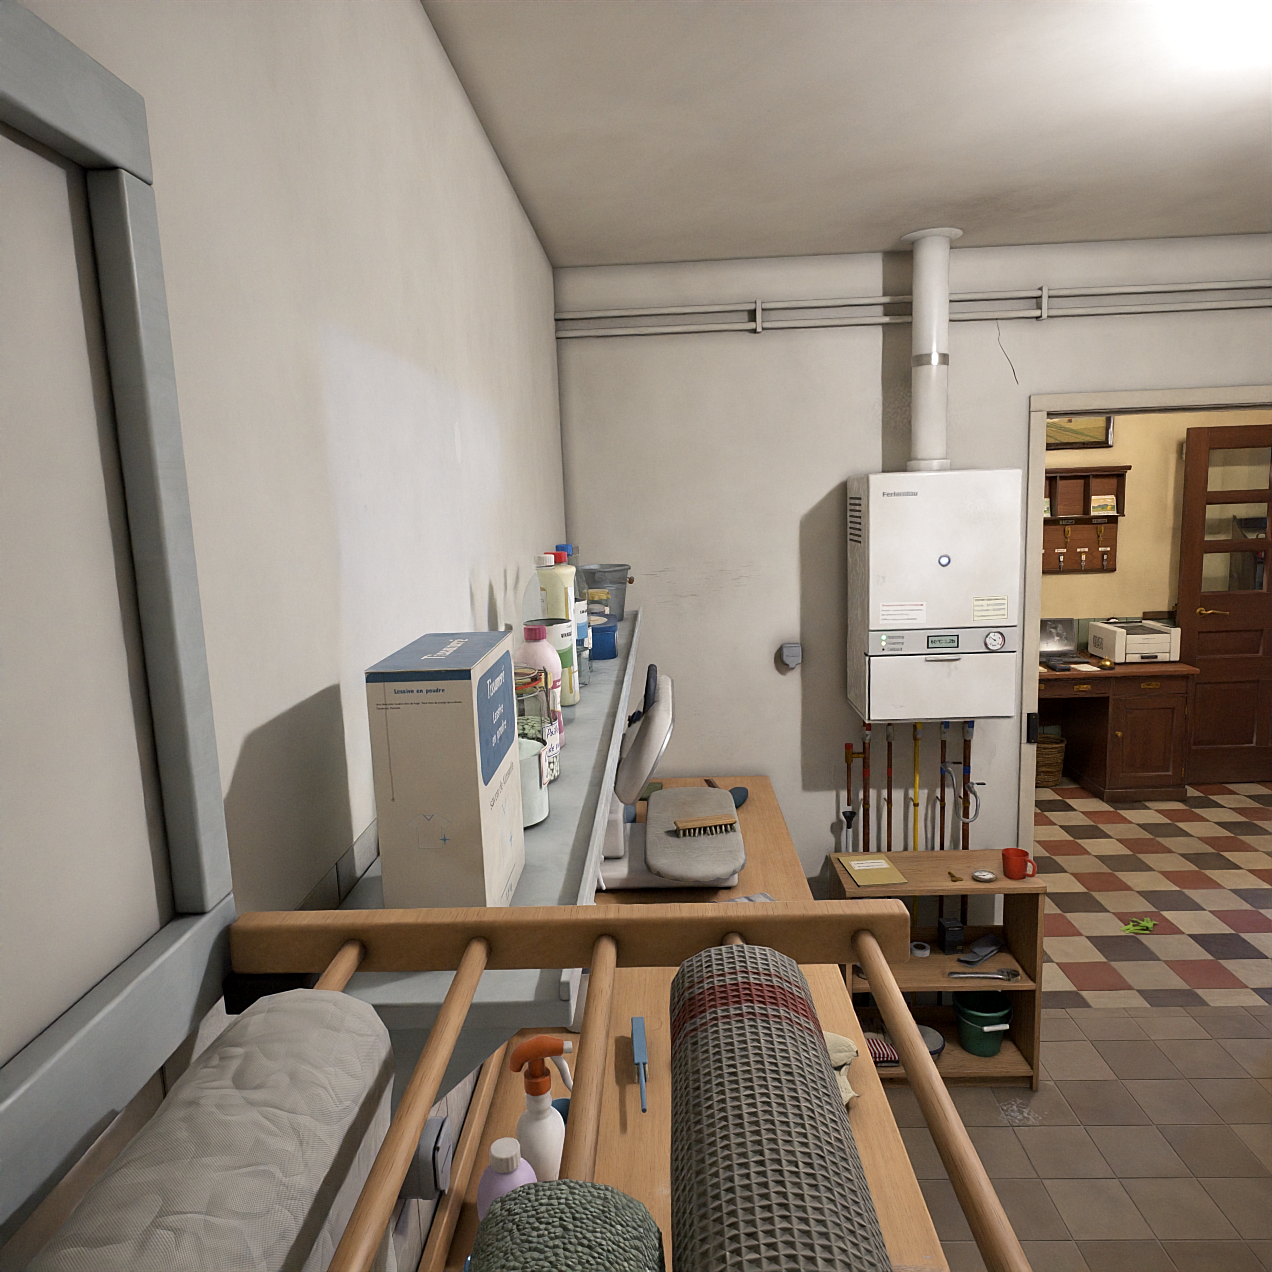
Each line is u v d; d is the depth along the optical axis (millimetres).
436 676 704
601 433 2850
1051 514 5457
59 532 476
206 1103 400
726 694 2966
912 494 2526
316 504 828
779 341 2789
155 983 508
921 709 2619
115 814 516
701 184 2068
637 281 2777
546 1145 1131
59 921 466
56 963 463
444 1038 467
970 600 2566
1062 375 2775
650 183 2048
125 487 528
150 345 524
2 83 411
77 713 485
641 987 1726
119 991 481
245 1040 449
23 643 447
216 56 665
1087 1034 3004
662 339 2801
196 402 620
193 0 634
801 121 1733
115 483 526
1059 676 5000
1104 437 5411
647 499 2877
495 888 767
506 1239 324
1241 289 2719
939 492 2523
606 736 1396
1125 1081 2764
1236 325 2735
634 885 2127
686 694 2971
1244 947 3512
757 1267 306
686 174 1998
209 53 655
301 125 822
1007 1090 2745
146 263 522
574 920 569
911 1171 1239
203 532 624
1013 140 1873
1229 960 3423
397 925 573
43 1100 416
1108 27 1415
